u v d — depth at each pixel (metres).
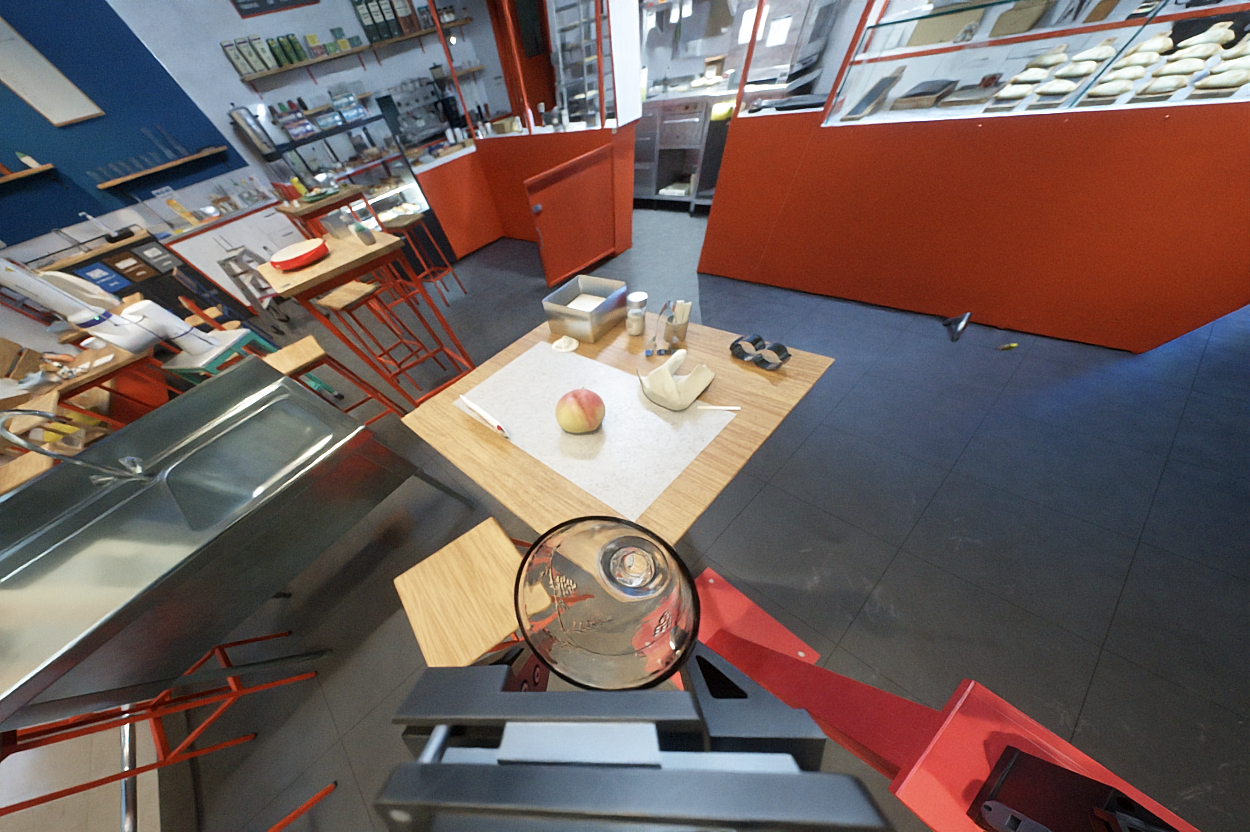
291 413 1.118
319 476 0.846
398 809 0.058
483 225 3.627
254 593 0.893
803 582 1.166
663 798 0.052
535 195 2.134
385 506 1.735
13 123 2.478
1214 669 0.869
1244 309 1.496
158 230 3.226
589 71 3.307
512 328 2.597
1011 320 1.637
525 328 2.560
